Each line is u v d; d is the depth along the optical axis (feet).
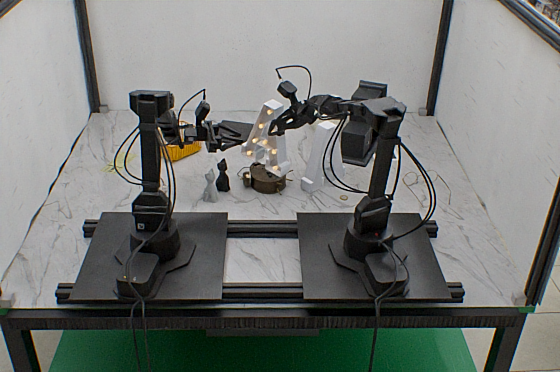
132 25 7.723
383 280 5.007
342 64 8.078
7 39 5.476
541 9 15.382
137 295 4.914
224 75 8.118
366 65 8.127
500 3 6.136
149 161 5.120
